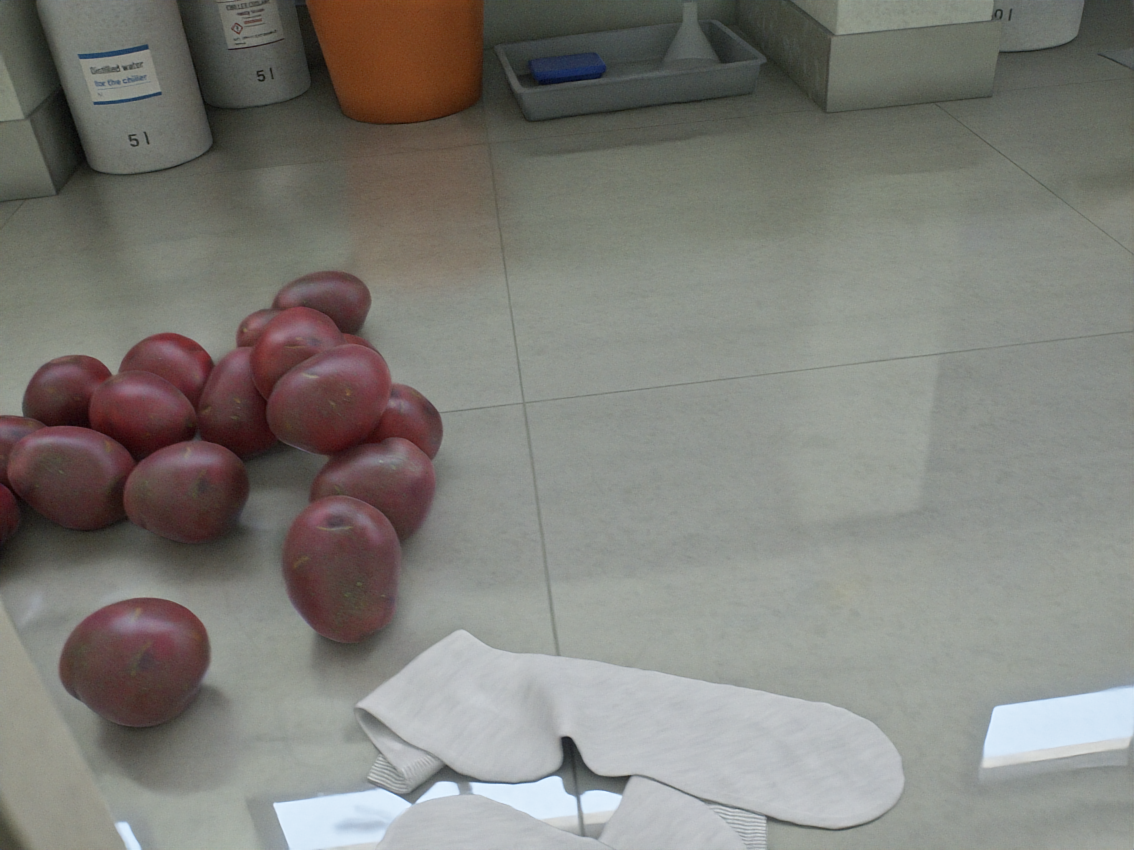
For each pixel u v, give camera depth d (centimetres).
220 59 156.1
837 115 139.0
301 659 64.1
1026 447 76.6
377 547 62.6
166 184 135.2
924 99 140.1
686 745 56.5
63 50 130.7
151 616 58.4
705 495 74.6
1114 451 75.5
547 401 86.2
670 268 104.8
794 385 85.6
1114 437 76.8
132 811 55.7
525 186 125.7
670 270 104.4
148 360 84.5
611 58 165.3
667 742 56.6
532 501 75.4
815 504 72.9
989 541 68.5
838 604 64.8
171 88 136.2
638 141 135.9
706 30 165.7
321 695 61.6
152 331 101.5
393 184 129.4
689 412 83.4
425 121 148.9
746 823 52.3
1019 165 120.7
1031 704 57.4
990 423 79.4
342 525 62.2
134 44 130.8
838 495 73.6
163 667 57.0
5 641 20.5
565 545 71.2
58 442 72.9
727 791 53.7
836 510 72.2
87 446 73.6
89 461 73.1
